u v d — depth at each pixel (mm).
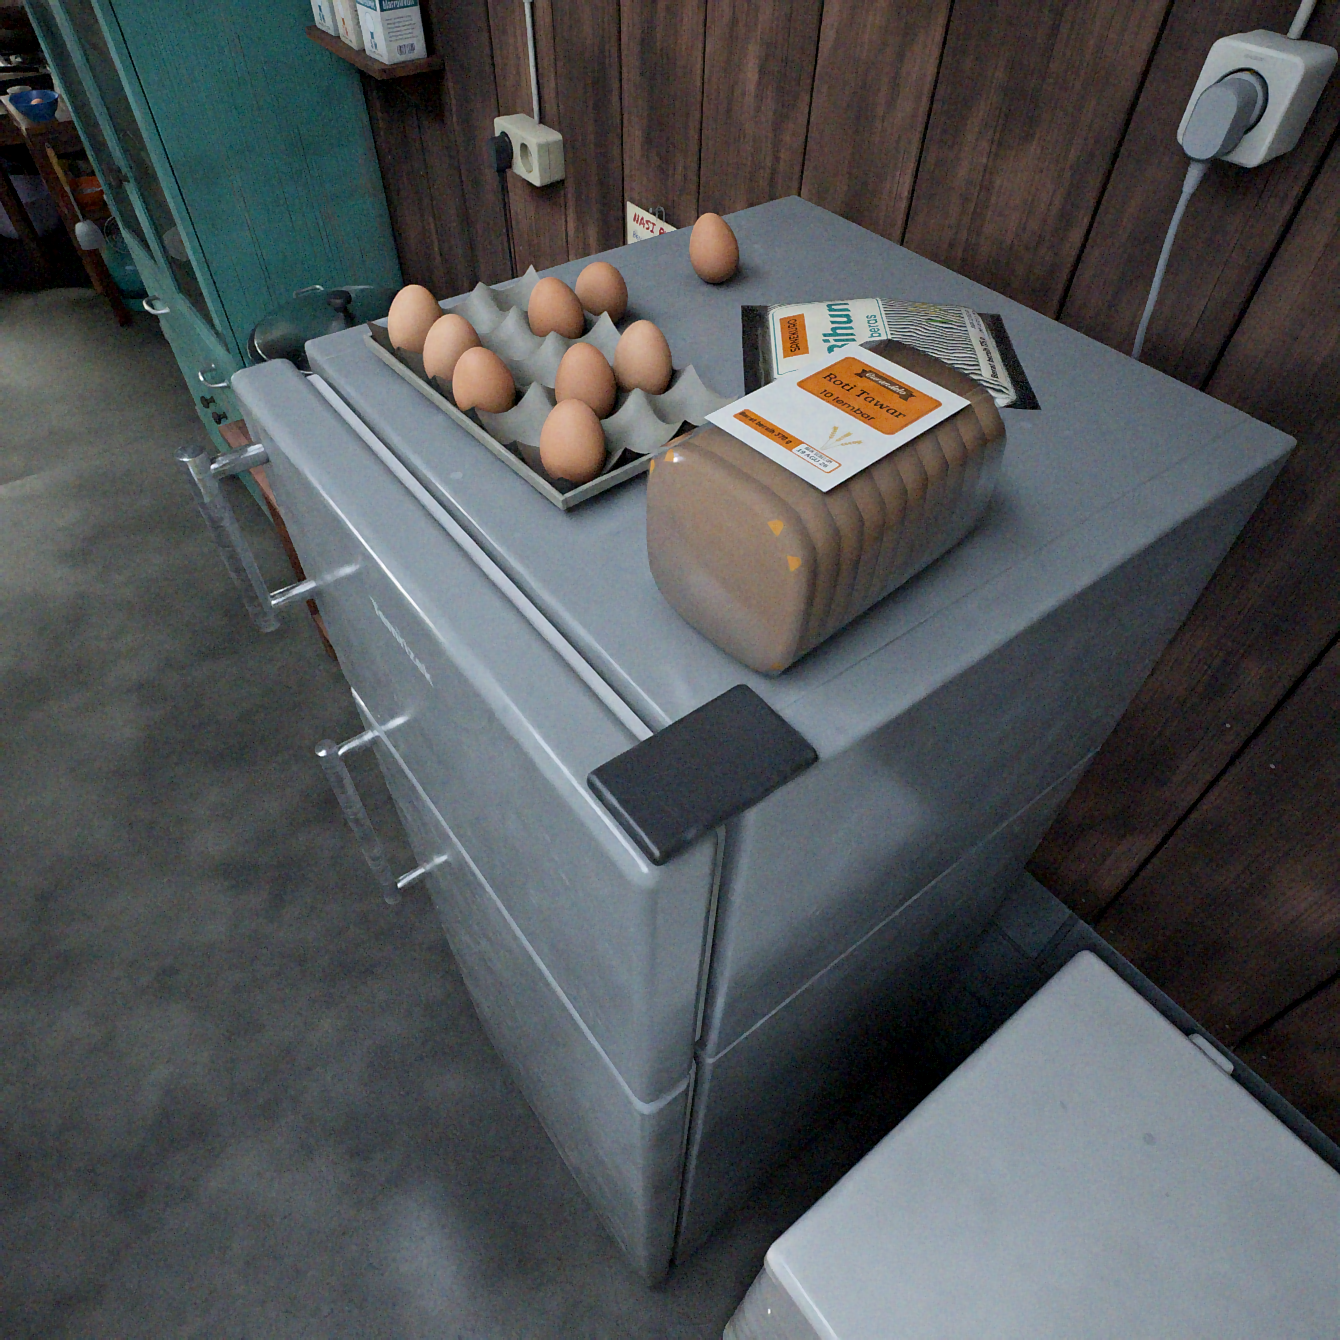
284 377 678
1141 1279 811
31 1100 1671
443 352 620
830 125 903
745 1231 1559
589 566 539
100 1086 1690
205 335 2033
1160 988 1085
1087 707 762
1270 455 635
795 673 486
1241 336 687
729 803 416
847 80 864
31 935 1883
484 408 603
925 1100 913
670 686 478
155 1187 1582
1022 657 550
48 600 2540
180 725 2258
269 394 662
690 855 421
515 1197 1585
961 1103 907
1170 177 676
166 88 1543
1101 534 571
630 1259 1388
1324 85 579
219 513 696
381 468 607
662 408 630
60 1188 1577
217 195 1687
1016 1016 970
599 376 599
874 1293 799
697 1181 1047
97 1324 1451
